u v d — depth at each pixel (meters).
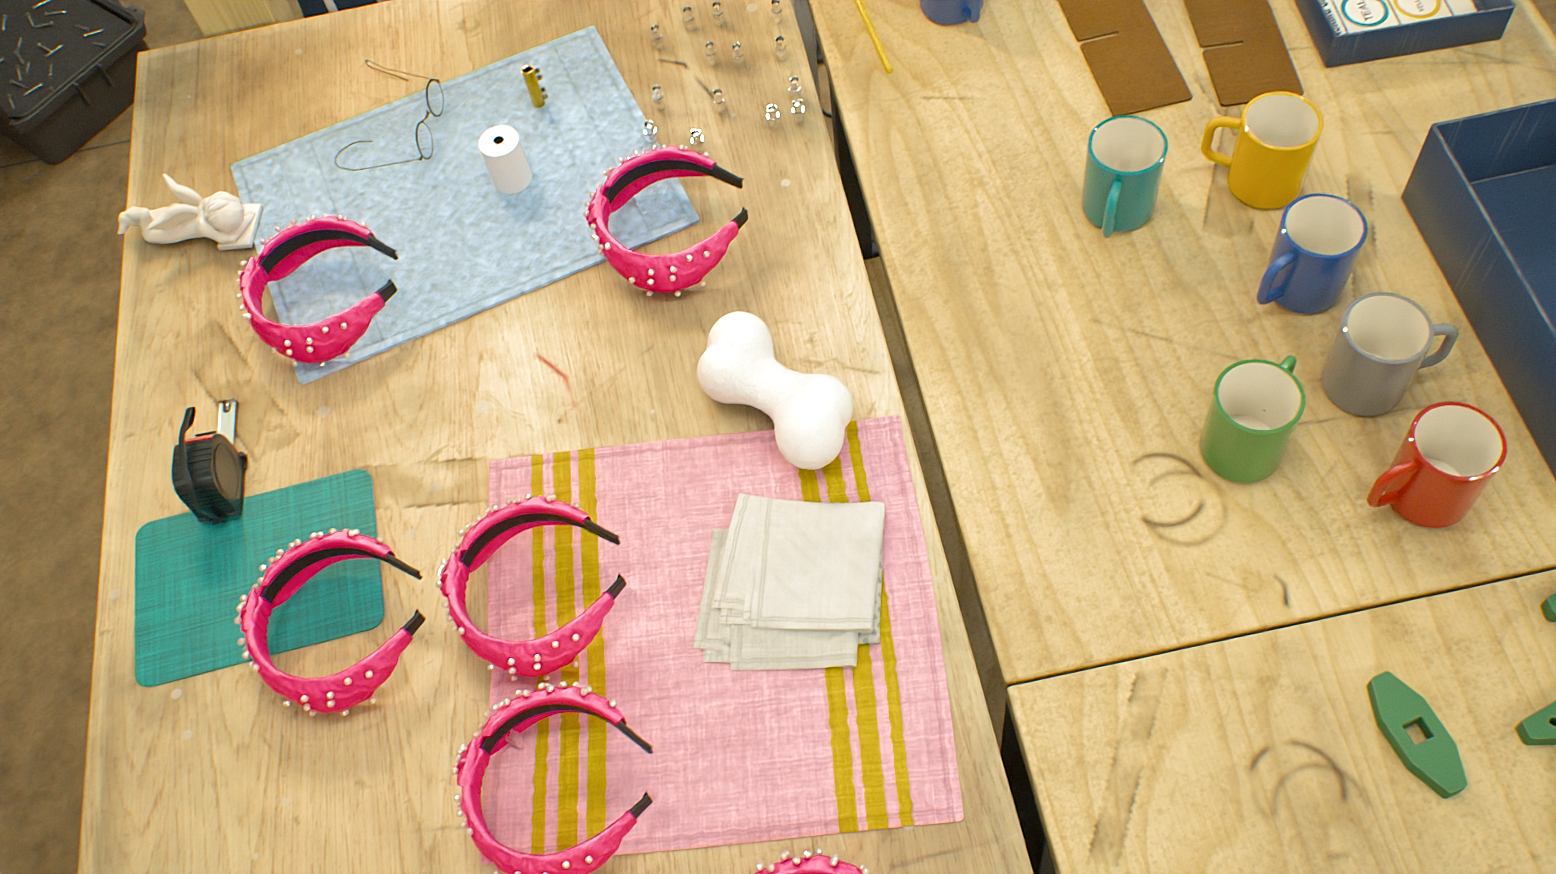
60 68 2.658
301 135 1.556
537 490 1.295
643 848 1.118
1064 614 1.229
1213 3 1.577
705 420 1.318
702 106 1.521
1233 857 1.112
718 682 1.183
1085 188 1.415
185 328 1.432
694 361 1.353
